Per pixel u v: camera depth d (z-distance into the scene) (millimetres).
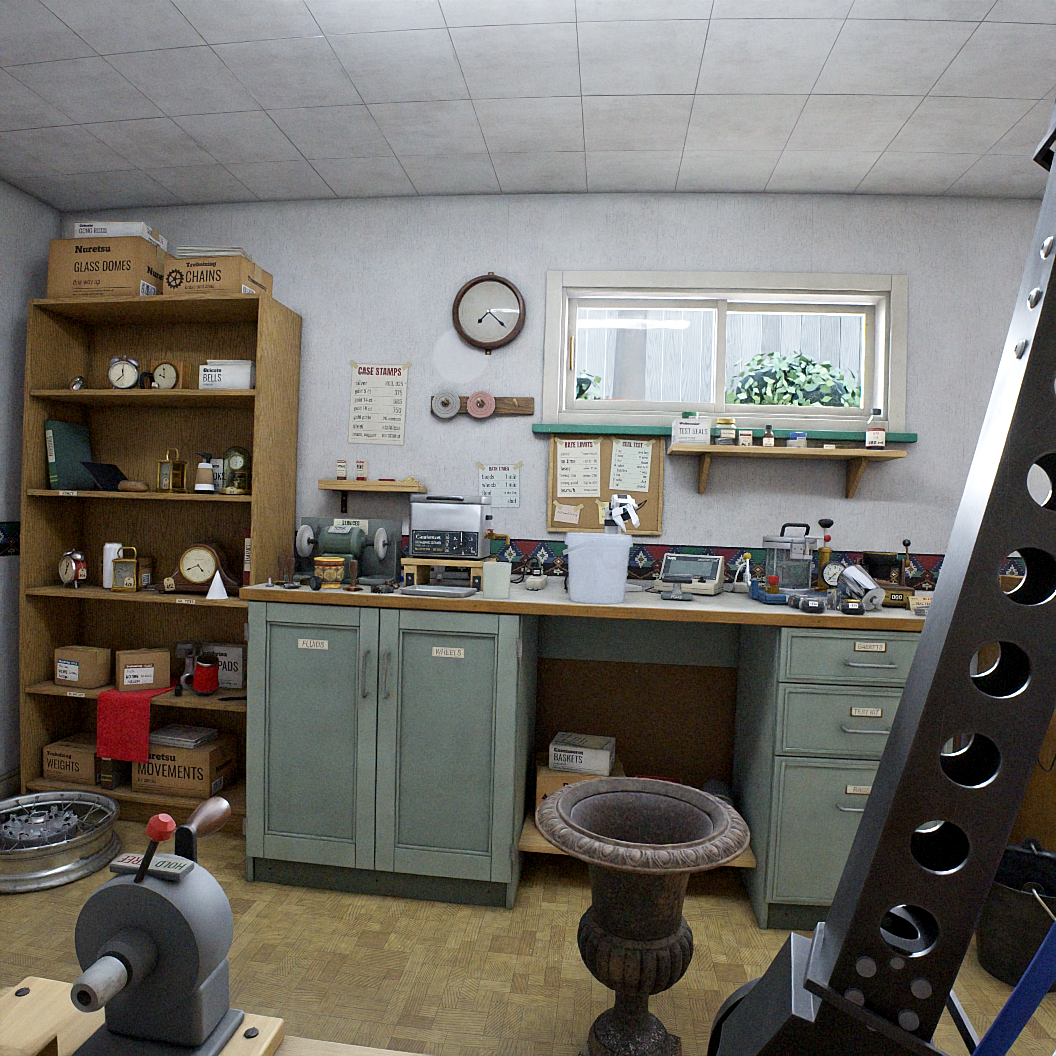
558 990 1647
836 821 1876
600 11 1563
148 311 2509
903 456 2235
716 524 2481
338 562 2129
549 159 2271
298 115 2034
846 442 2428
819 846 1882
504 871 1977
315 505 2638
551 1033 1500
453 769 2000
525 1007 1583
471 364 2567
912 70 1704
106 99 1940
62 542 2623
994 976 1690
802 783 1885
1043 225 207
